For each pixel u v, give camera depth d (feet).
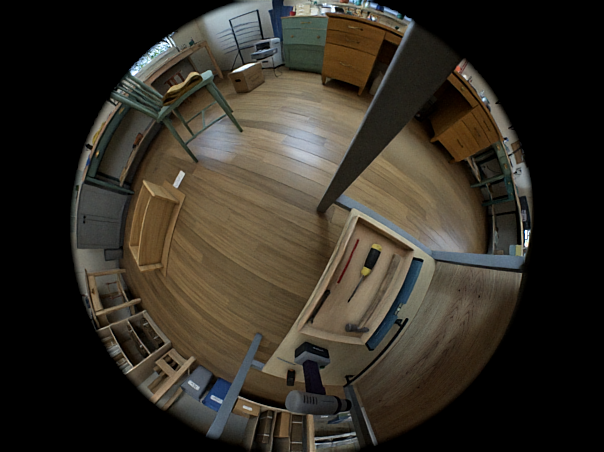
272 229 1.895
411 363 0.549
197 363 1.459
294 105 2.173
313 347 0.925
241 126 2.111
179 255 1.837
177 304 1.710
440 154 2.137
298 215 1.915
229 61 2.149
